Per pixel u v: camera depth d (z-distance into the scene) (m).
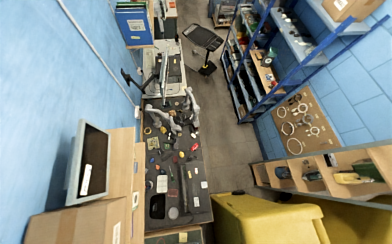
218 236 1.724
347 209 1.333
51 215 0.403
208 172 2.307
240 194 2.018
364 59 1.037
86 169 0.461
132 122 1.440
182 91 1.962
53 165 0.516
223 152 2.455
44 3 0.541
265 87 1.784
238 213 1.109
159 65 1.912
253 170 2.239
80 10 0.759
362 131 1.087
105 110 0.923
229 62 2.912
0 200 0.359
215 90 2.992
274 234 0.941
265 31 1.946
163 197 1.427
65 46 0.628
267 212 1.047
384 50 0.935
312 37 1.376
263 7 1.657
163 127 1.720
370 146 0.826
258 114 2.471
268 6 1.570
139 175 0.911
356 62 1.085
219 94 2.955
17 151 0.406
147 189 1.458
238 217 1.045
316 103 1.411
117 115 1.099
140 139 1.616
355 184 1.113
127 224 0.530
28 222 0.418
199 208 1.356
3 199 0.365
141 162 0.945
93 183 0.487
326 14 1.019
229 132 2.614
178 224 1.351
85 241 0.382
